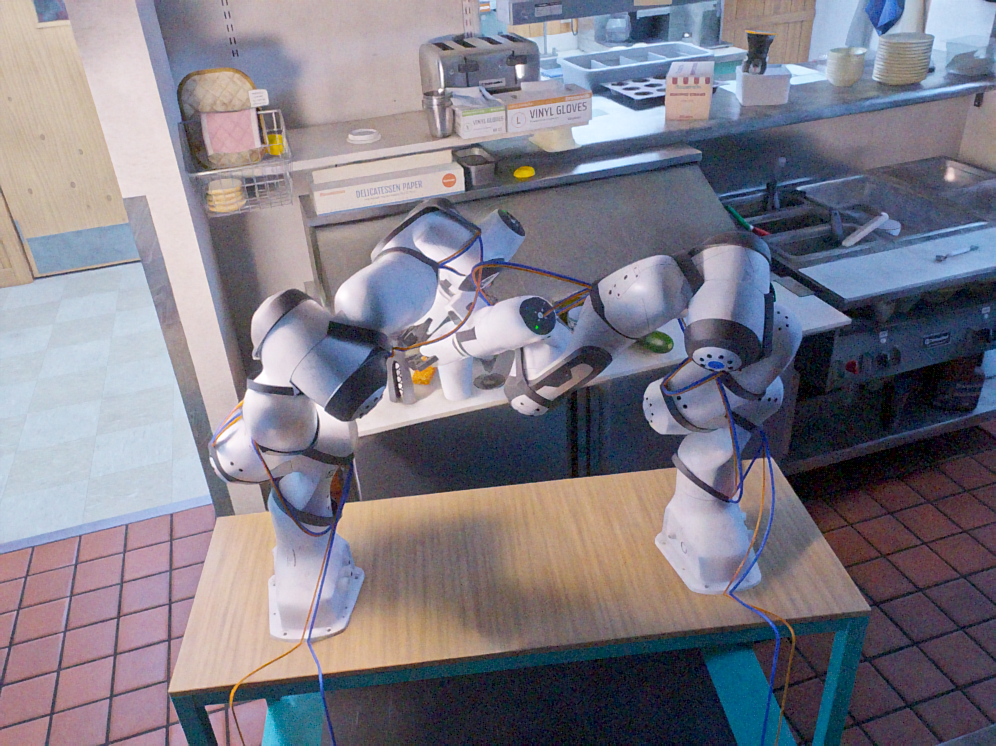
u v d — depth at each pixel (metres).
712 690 1.920
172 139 1.756
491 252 1.472
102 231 4.917
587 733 1.846
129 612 2.590
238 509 2.171
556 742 1.832
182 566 2.752
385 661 1.465
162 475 3.188
